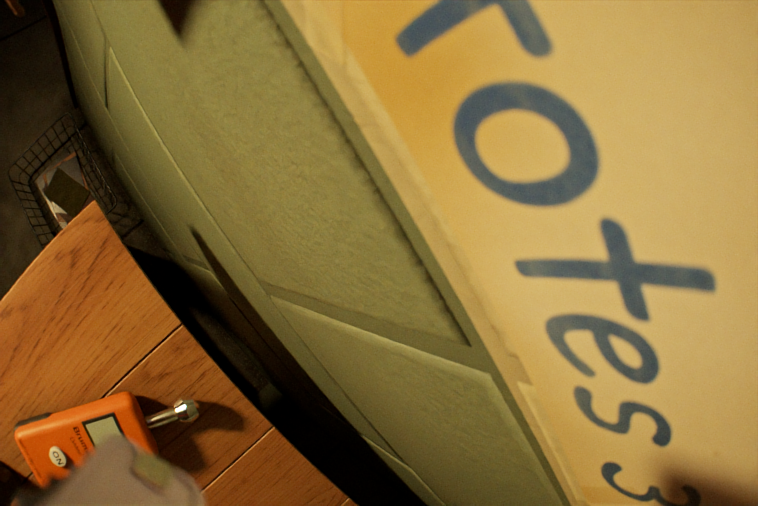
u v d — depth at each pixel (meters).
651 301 0.068
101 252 0.286
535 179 0.072
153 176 0.394
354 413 0.400
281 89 0.114
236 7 0.101
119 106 0.329
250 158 0.164
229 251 0.322
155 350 0.313
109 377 0.290
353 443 0.640
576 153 0.062
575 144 0.061
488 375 0.141
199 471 0.331
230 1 0.101
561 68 0.054
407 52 0.073
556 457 0.145
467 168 0.083
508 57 0.059
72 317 0.272
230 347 1.183
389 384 0.232
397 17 0.069
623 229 0.064
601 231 0.068
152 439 0.291
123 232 1.007
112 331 0.293
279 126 0.129
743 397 0.058
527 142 0.068
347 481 0.770
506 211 0.083
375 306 0.170
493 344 0.126
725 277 0.052
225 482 0.344
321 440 0.912
